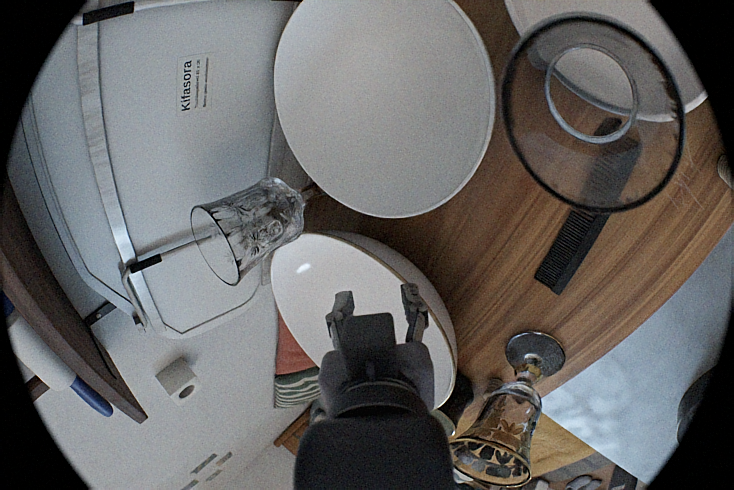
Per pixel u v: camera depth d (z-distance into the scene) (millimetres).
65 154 155
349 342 132
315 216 433
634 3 116
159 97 192
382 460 87
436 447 88
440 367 348
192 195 278
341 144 286
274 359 941
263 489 1744
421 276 289
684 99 109
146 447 539
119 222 227
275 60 232
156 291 317
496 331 340
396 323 412
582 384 410
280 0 190
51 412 246
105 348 322
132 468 519
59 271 217
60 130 141
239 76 229
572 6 150
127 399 246
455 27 185
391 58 247
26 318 112
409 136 274
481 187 279
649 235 195
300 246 370
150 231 265
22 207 153
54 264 209
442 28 200
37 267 152
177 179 254
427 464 84
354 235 300
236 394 845
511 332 328
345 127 287
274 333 816
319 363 441
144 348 400
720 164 123
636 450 372
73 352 160
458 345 386
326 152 282
